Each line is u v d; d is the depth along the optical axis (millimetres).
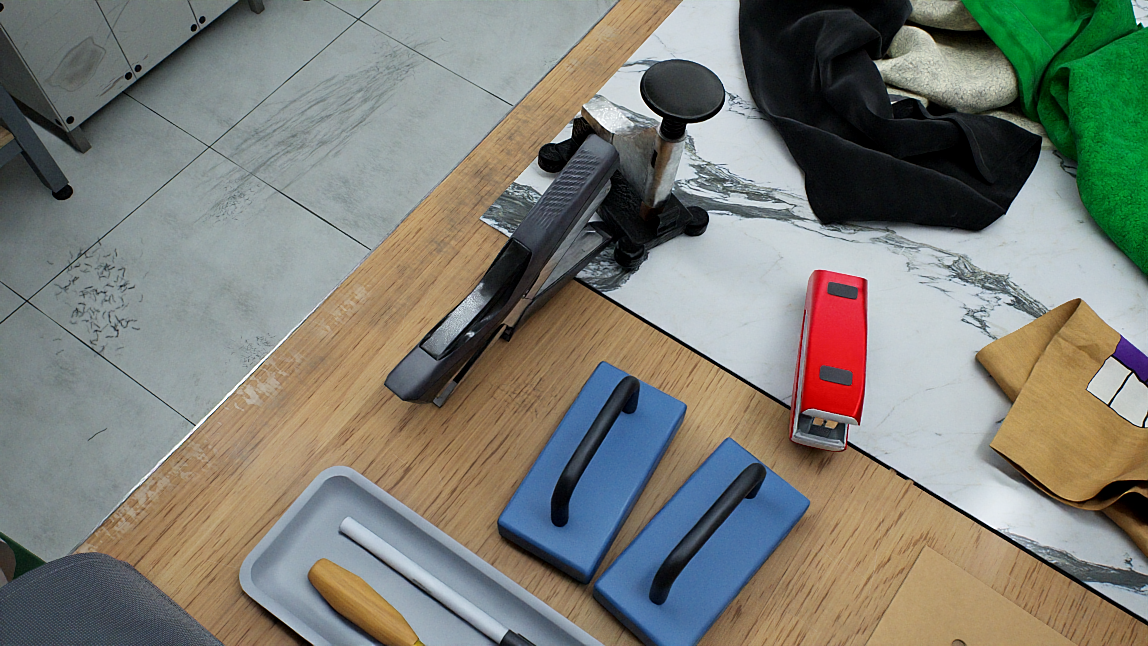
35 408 1544
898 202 671
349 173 1781
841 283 614
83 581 365
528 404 616
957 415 614
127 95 1866
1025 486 592
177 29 1820
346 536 569
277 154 1800
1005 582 564
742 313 649
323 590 537
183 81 1885
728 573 543
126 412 1542
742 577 542
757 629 549
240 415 611
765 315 649
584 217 612
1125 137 679
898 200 671
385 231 1718
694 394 621
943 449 603
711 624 533
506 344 638
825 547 573
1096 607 558
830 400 554
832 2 758
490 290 583
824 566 568
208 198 1749
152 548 569
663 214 647
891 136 674
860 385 562
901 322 647
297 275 1671
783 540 575
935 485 591
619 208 669
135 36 1751
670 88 571
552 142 720
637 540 551
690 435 607
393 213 1737
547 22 1976
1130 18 702
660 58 763
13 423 1531
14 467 1495
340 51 1930
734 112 736
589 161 588
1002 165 705
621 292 656
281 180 1771
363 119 1844
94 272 1669
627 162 651
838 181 681
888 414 614
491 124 1842
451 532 575
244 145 1810
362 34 1953
